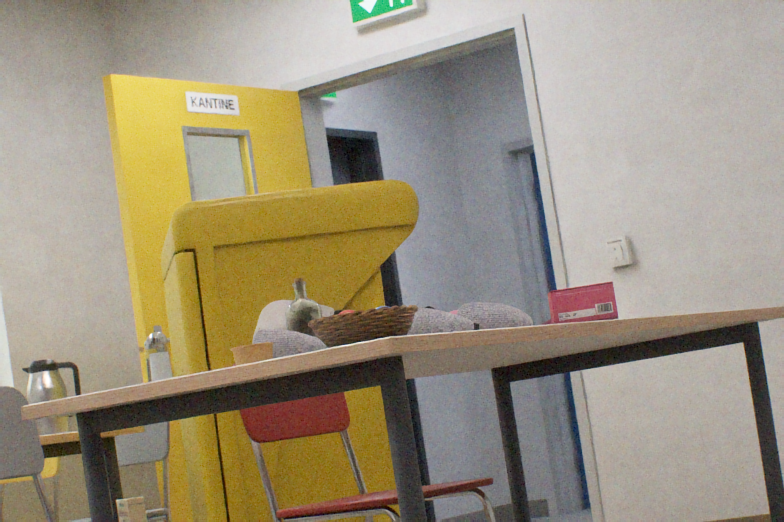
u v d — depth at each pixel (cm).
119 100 664.4
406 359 298.7
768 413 393.8
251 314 497.2
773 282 635.8
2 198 738.4
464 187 1038.0
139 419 308.3
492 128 1027.0
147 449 602.2
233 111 715.7
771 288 636.3
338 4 742.0
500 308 325.1
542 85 688.2
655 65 661.1
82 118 787.0
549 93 686.5
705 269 650.8
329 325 287.4
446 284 1007.2
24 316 737.2
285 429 424.3
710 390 650.1
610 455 673.4
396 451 277.1
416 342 274.1
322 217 501.9
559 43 683.8
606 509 674.5
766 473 393.3
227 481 489.3
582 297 337.9
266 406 421.8
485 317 324.5
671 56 657.4
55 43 780.6
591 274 677.3
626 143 668.3
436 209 1012.4
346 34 739.8
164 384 294.2
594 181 676.1
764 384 394.4
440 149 1027.2
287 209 500.6
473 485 409.7
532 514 1014.2
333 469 497.8
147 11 801.5
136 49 805.4
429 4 716.8
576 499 1012.2
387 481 499.9
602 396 675.1
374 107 979.1
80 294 766.9
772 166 635.5
